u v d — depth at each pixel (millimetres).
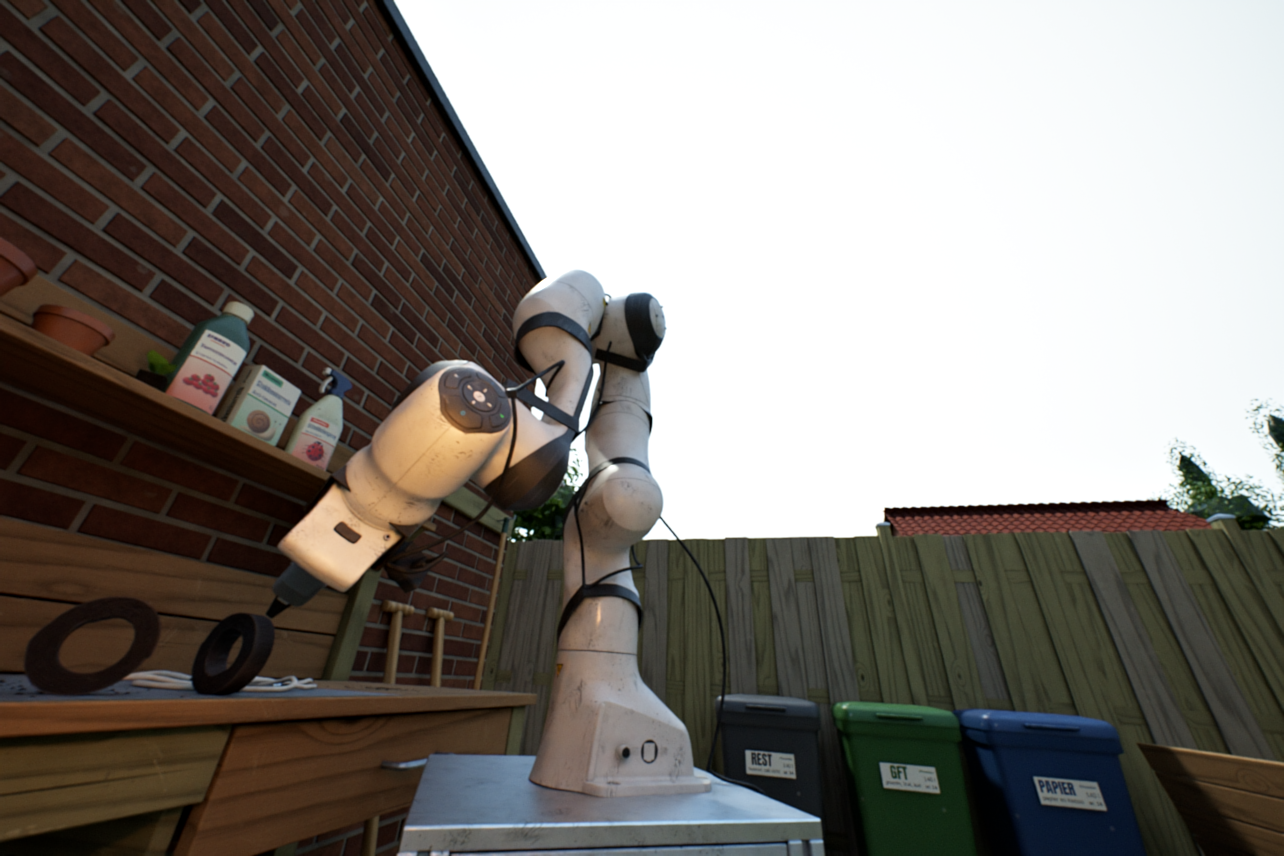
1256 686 2238
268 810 535
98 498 846
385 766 687
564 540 753
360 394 1426
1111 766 1837
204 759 481
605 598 638
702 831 434
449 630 1730
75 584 778
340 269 1393
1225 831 1833
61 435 804
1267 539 2490
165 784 450
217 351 914
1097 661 2424
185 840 468
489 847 384
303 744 580
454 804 444
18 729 350
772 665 2775
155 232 959
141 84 955
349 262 1431
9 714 347
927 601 2737
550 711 597
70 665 765
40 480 779
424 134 1824
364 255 1486
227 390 1028
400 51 1728
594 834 409
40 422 781
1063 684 2413
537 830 398
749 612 2928
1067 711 2358
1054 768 1874
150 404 773
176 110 1012
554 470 491
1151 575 2523
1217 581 2444
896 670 2600
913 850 1878
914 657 2594
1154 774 2183
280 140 1238
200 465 1005
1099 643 2456
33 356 663
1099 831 1773
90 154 873
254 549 1093
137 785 430
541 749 575
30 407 772
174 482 955
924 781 1946
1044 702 2384
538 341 633
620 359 809
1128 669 2365
